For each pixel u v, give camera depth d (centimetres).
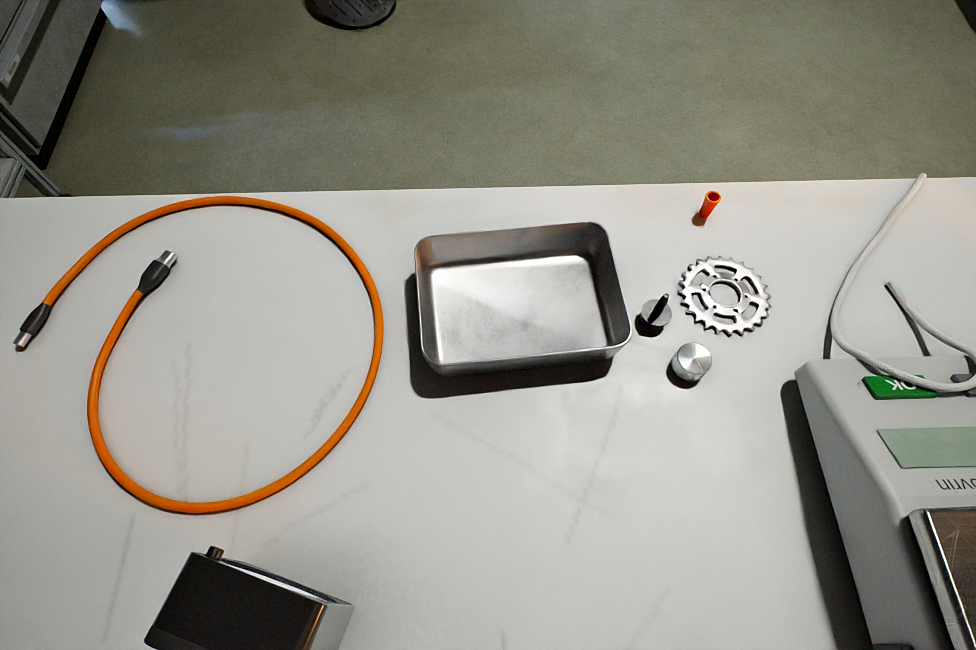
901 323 44.7
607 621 35.5
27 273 46.7
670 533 37.8
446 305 45.1
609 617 35.6
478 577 36.6
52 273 46.7
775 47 191.3
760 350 43.6
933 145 172.1
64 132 174.3
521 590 36.2
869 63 187.9
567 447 40.3
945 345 43.8
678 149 171.3
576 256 47.1
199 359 43.3
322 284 46.2
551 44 191.9
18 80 152.1
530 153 170.6
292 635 27.9
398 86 183.1
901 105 179.4
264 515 38.3
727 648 34.8
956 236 48.3
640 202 49.9
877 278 46.5
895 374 37.8
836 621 35.5
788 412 41.5
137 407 41.6
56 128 172.5
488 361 39.5
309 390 42.2
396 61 188.2
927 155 170.3
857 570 34.8
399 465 39.7
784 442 40.5
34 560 37.0
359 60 188.4
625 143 172.4
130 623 35.4
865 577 34.1
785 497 38.8
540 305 45.1
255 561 37.0
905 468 33.4
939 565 29.1
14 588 36.3
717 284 46.2
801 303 45.5
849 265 47.0
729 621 35.5
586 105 179.4
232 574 29.2
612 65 187.4
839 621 35.5
